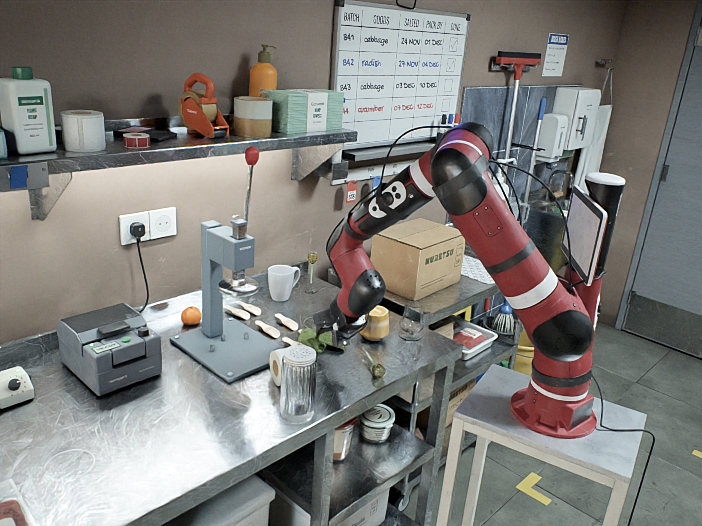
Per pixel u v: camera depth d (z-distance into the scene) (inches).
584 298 54.65
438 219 111.07
